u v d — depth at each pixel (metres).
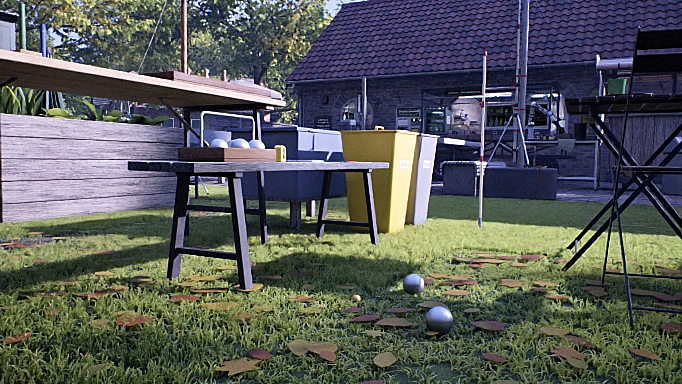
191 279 1.927
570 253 2.538
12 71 1.762
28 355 1.182
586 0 14.389
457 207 5.053
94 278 1.973
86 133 3.929
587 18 13.712
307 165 2.174
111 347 1.229
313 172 3.301
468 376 1.150
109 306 1.529
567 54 12.828
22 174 3.526
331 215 4.238
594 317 1.553
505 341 1.329
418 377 1.140
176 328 1.357
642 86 12.289
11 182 3.465
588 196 7.284
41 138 3.632
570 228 3.456
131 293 1.788
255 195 3.295
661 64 1.528
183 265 2.222
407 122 14.260
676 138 7.789
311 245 2.668
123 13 24.975
